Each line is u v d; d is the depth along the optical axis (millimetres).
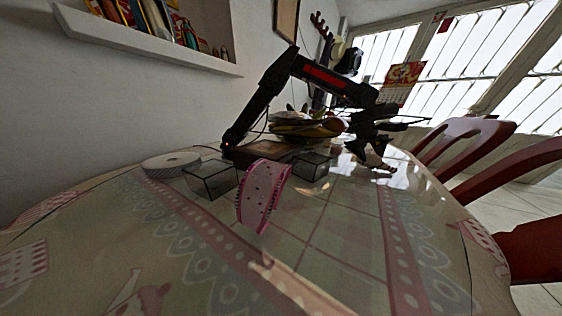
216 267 160
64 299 130
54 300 129
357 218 239
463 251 187
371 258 175
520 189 1451
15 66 283
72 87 343
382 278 155
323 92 1496
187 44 565
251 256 173
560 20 1101
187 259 168
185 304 130
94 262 161
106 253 171
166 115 523
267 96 357
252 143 432
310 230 213
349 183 353
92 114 382
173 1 555
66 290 137
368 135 379
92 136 395
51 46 305
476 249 191
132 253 172
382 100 1898
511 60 1289
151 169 326
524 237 206
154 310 125
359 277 155
